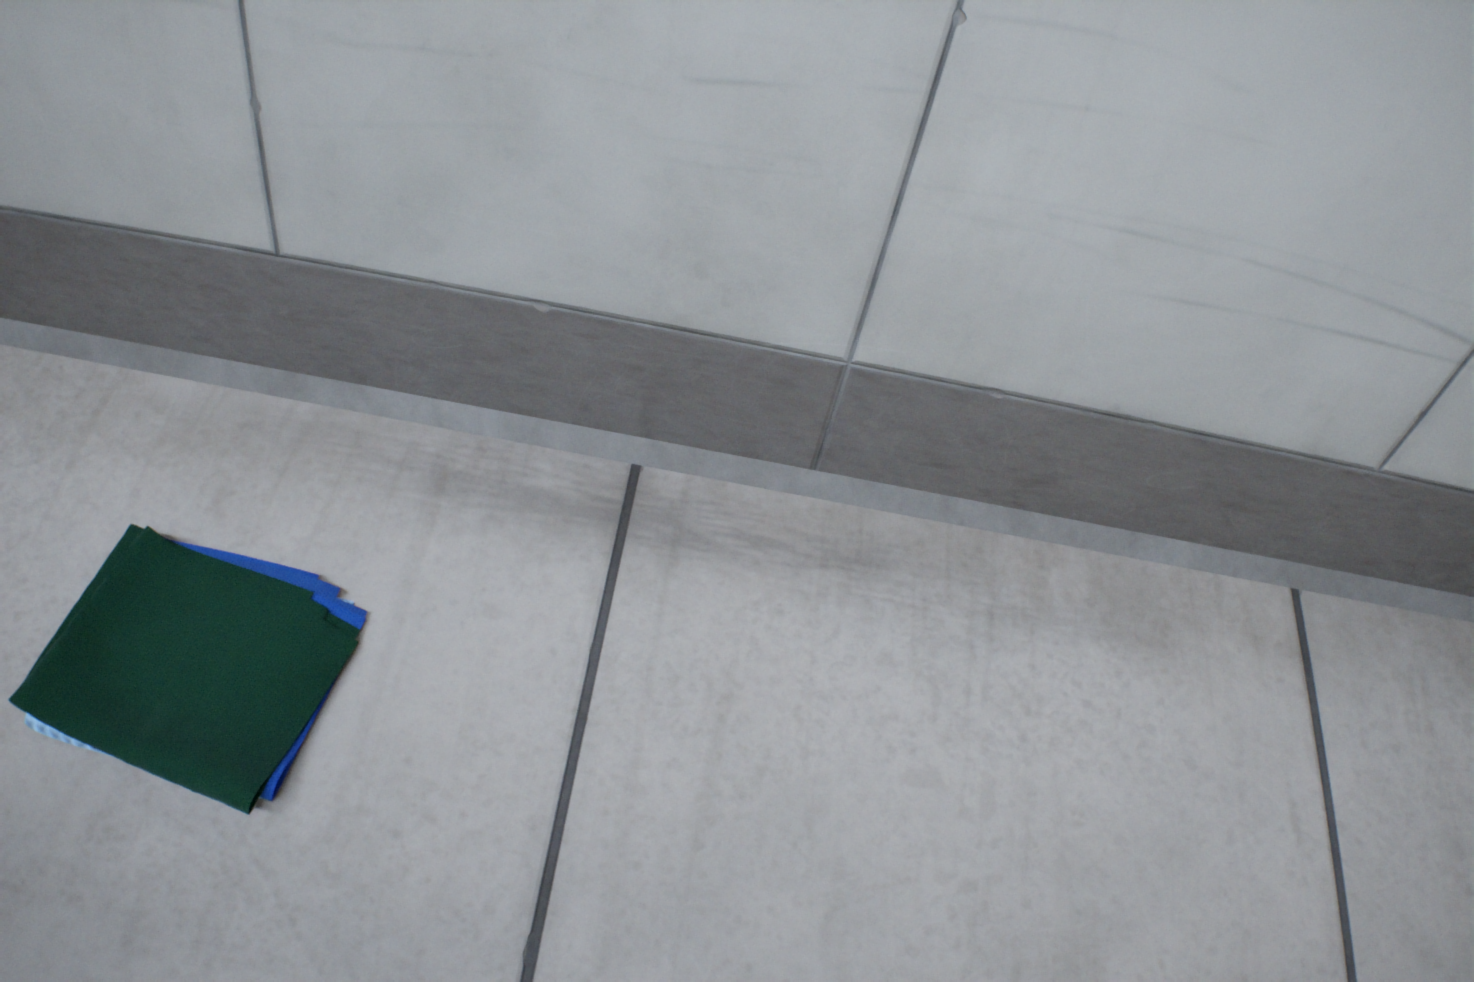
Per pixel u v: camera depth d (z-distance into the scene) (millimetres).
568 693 619
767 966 551
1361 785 656
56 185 607
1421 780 663
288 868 542
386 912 538
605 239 601
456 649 624
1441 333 581
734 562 683
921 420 674
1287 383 621
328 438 690
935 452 693
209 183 597
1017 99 515
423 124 558
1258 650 702
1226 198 539
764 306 623
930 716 643
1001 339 622
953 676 660
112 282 659
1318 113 499
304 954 521
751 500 710
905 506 721
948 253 583
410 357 681
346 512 663
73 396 679
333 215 606
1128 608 705
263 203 604
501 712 607
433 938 535
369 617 627
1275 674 693
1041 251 576
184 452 669
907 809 609
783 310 624
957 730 641
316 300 654
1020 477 701
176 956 509
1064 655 679
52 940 503
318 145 573
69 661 556
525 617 642
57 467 649
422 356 679
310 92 550
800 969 553
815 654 655
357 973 520
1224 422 648
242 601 600
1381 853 631
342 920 533
